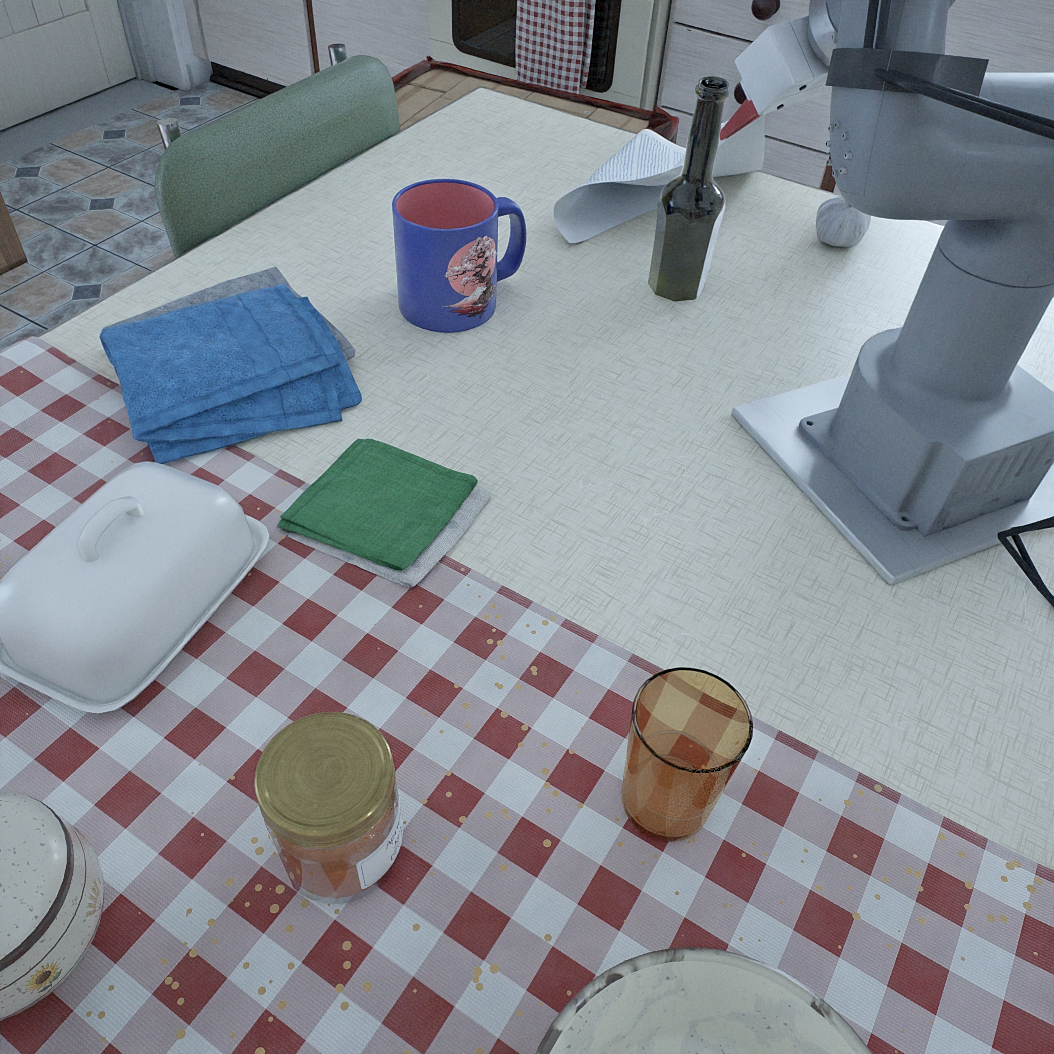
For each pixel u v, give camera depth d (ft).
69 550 1.776
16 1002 1.309
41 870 1.316
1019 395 2.148
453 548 2.116
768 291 2.913
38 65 8.810
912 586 2.094
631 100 6.947
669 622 1.995
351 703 1.818
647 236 3.116
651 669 1.901
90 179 8.241
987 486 2.115
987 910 1.585
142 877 1.568
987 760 1.795
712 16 6.487
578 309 2.801
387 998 1.454
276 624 1.941
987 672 1.939
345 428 2.385
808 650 1.959
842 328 2.789
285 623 1.944
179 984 1.455
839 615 2.028
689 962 1.334
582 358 2.632
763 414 2.449
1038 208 1.745
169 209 2.897
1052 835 1.694
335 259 2.938
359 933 1.520
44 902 1.297
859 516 2.201
